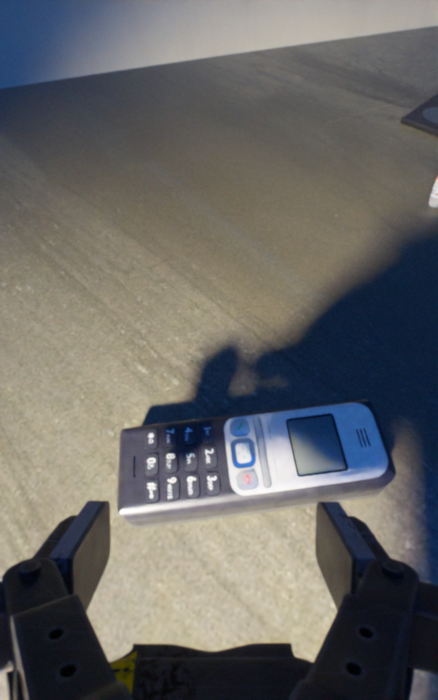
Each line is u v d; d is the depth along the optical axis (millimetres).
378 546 119
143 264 326
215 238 341
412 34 591
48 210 373
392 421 241
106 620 188
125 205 372
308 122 449
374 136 428
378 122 444
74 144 441
